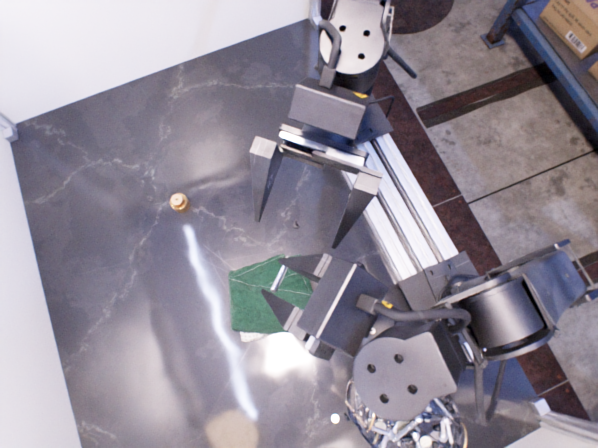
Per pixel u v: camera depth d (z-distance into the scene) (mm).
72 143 1104
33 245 1010
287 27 1232
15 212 994
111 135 1112
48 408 812
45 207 1043
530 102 1967
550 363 1573
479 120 1934
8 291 843
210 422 879
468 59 2051
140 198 1051
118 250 1005
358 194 412
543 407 862
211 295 969
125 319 951
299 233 1019
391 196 1015
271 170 440
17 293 870
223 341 935
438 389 268
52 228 1025
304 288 933
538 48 1809
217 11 1079
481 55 2060
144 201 1048
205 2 1037
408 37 2097
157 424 878
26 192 1057
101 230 1023
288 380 907
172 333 941
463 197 1802
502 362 500
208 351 928
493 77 2015
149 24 1025
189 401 893
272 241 1012
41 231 1022
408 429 597
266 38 1218
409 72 463
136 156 1090
